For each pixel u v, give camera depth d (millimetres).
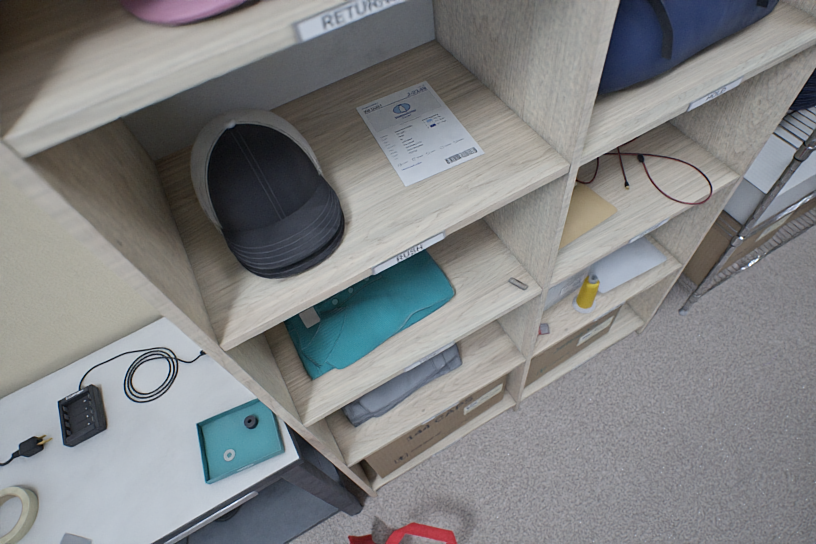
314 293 679
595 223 1135
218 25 399
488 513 1661
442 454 1779
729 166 1203
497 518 1650
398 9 883
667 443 1720
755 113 1079
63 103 364
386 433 1342
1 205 796
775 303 1954
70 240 903
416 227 722
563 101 699
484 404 1673
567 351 1726
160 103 794
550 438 1770
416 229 720
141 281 502
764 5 787
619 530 1595
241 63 394
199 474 939
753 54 850
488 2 746
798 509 1574
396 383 1338
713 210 1313
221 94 834
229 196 653
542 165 762
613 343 1836
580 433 1768
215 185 650
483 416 1737
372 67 937
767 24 890
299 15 394
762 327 1907
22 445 978
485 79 866
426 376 1341
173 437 983
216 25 399
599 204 1158
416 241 709
